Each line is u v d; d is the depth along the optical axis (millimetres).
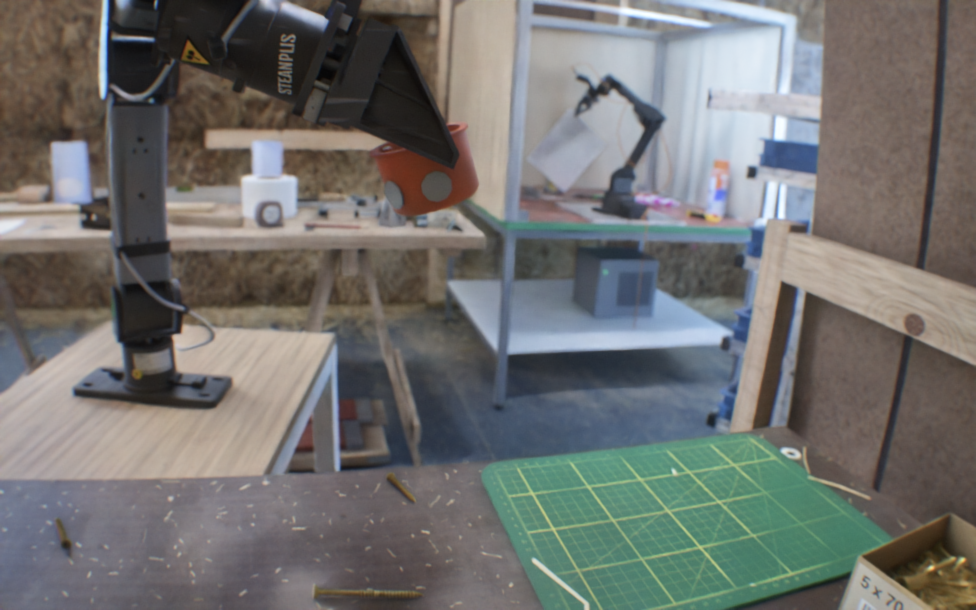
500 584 415
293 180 1802
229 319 3178
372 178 3312
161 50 383
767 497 525
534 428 2331
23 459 552
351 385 2569
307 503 485
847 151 672
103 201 1549
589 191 3313
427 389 2591
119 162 606
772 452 603
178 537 423
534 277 3717
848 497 530
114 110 583
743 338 1341
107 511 438
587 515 494
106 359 805
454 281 3338
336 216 1855
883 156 622
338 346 2966
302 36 379
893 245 624
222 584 385
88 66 2733
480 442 2205
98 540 404
